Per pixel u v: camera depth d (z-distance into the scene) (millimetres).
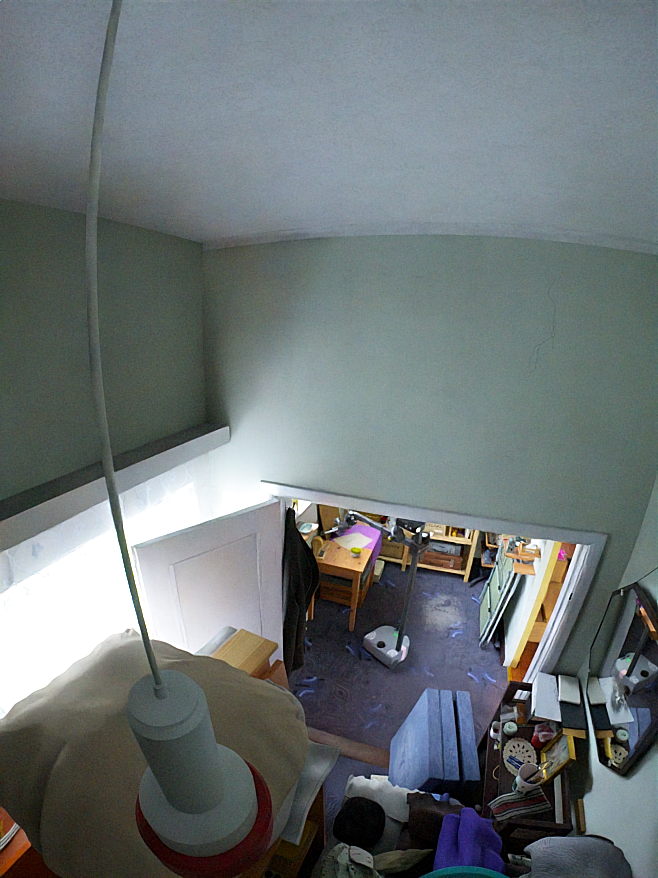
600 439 1151
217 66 395
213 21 301
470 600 3697
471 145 600
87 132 525
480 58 343
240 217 1185
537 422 1231
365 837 829
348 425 1516
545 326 1138
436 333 1293
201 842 244
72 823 381
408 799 939
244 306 1550
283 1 274
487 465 1342
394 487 1509
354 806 936
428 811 841
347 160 735
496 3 240
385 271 1300
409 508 1491
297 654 2106
